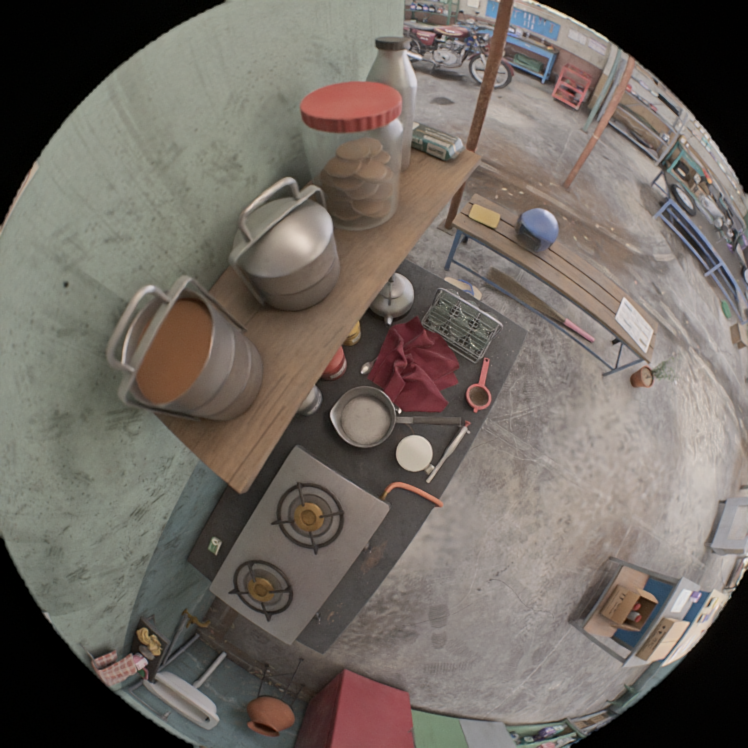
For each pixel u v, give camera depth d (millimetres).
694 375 1773
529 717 1140
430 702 1270
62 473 246
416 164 458
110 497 367
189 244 320
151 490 487
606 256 1981
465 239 1929
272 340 385
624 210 2137
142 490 457
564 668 1281
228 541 815
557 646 1348
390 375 922
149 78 103
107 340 270
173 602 820
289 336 386
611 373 1675
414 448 749
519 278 1904
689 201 1698
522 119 2408
